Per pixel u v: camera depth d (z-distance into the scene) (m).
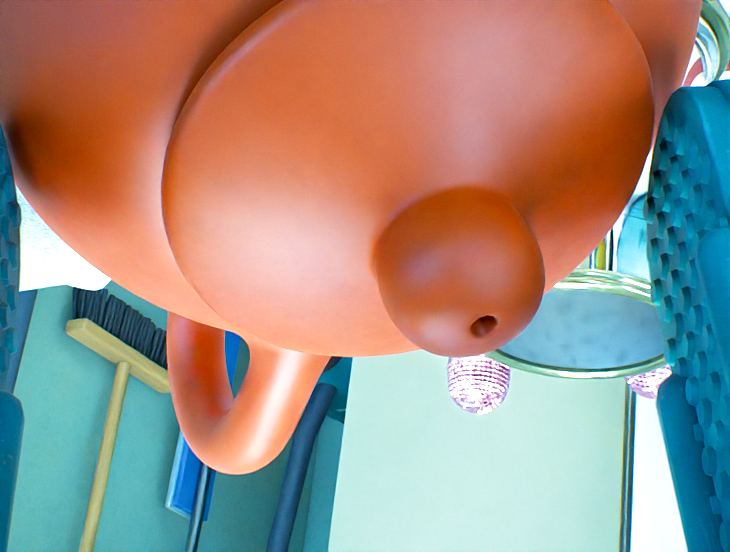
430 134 0.136
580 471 2.204
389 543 2.313
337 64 0.132
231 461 0.186
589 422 2.233
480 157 0.138
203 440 0.192
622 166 0.151
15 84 0.149
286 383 0.175
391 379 2.452
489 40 0.134
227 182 0.139
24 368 2.394
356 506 2.374
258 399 0.178
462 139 0.137
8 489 0.140
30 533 2.359
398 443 2.388
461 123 0.136
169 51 0.138
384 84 0.133
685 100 0.146
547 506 2.205
